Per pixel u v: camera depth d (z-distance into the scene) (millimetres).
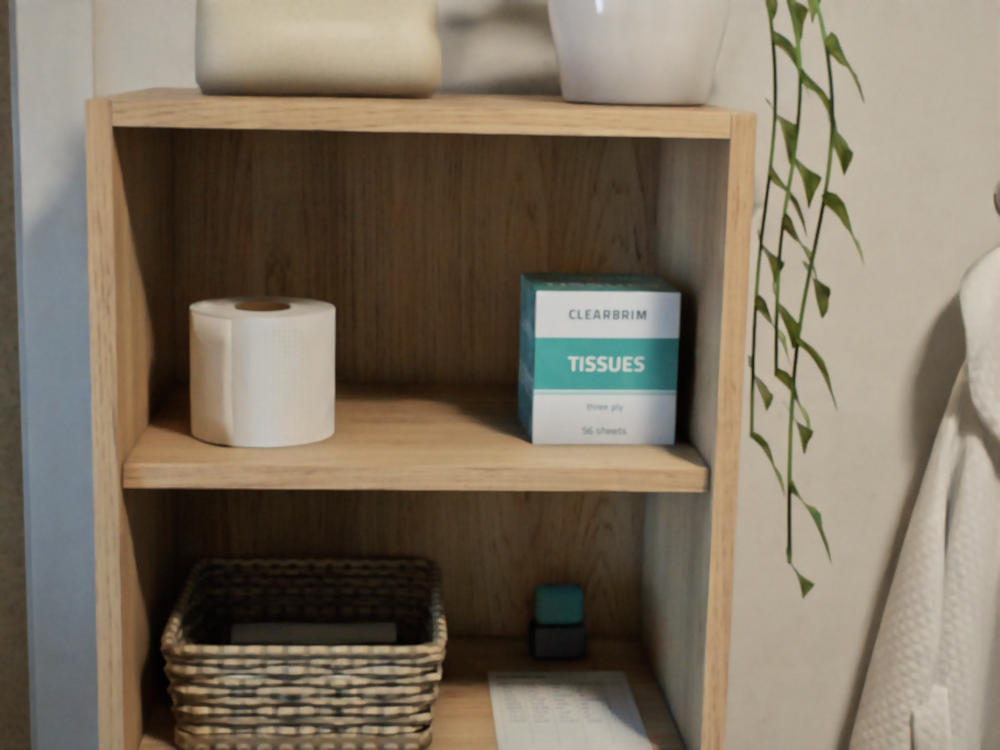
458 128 1179
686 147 1372
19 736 1733
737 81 1534
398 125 1176
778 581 1627
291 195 1500
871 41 1535
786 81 1537
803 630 1638
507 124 1180
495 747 1333
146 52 1499
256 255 1508
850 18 1530
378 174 1501
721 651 1263
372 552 1567
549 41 1518
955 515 1533
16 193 1514
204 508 1549
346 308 1522
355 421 1377
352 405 1437
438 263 1519
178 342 1519
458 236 1516
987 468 1527
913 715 1541
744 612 1631
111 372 1197
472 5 1508
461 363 1538
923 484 1555
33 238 1510
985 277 1499
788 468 1322
